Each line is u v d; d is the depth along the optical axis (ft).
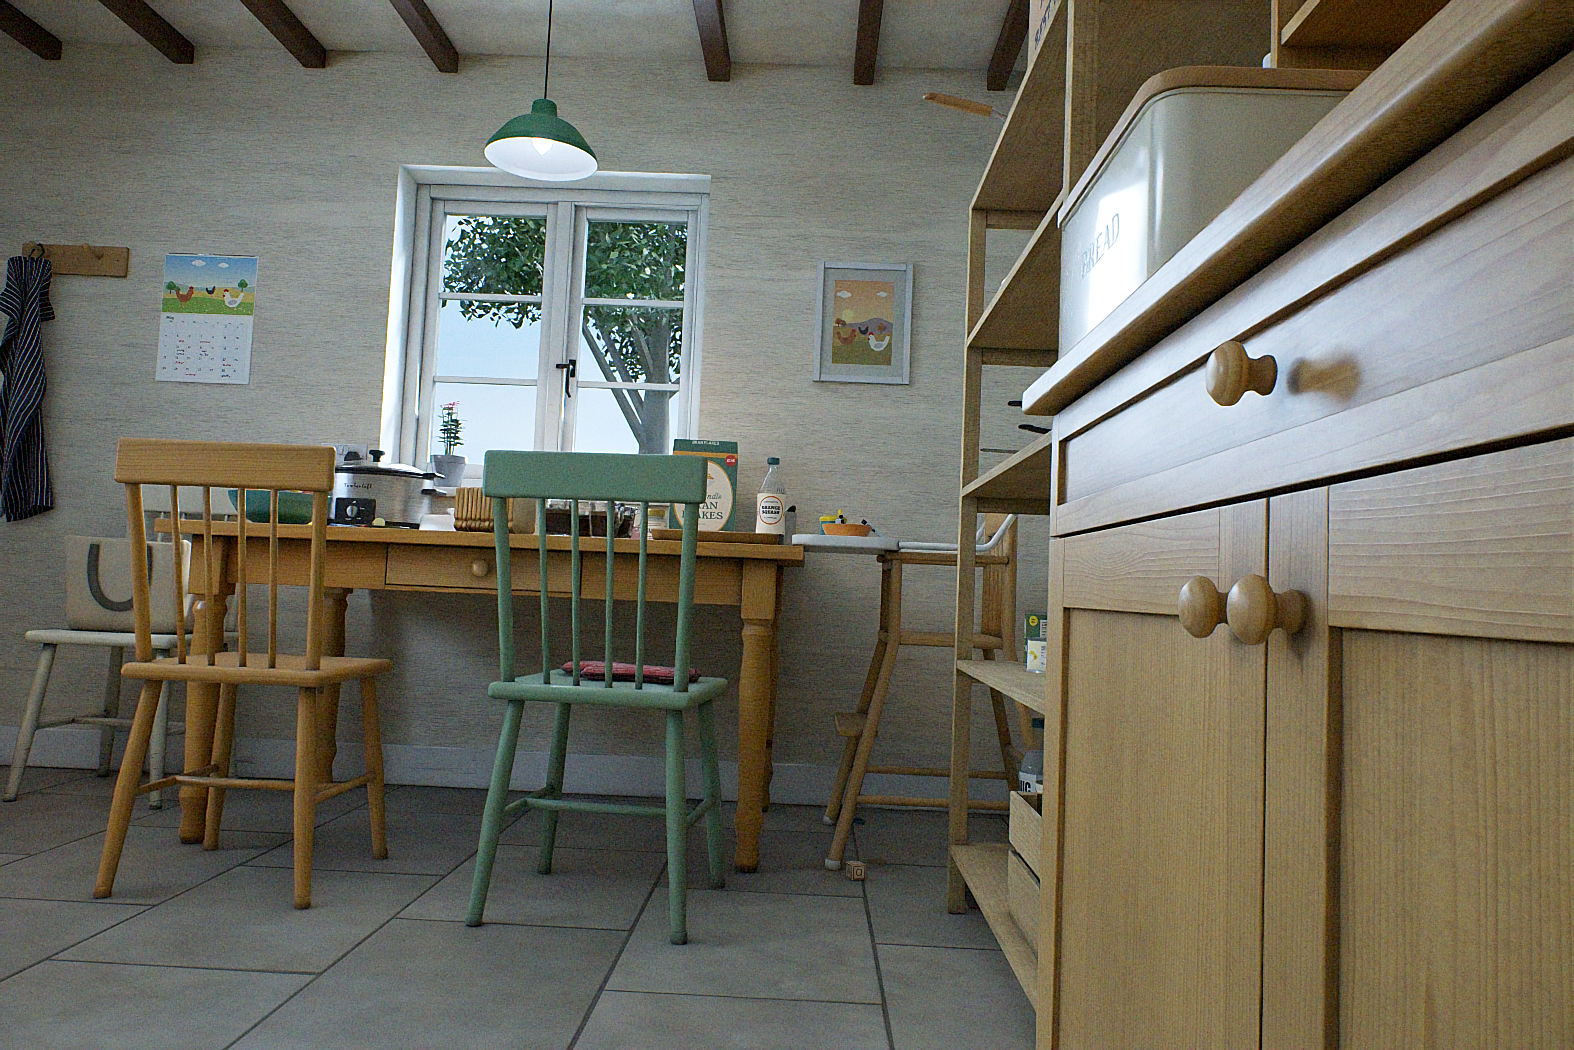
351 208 11.416
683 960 6.229
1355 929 1.796
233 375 11.307
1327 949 1.848
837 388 11.162
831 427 11.136
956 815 7.404
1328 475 1.903
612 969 6.045
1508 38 1.338
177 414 11.311
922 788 10.817
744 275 11.266
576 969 6.011
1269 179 1.965
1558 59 1.382
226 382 11.305
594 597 8.379
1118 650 3.227
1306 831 1.927
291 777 10.975
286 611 11.144
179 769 11.008
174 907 6.781
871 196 11.290
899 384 11.126
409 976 5.796
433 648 11.082
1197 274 2.350
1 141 11.559
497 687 6.785
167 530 8.251
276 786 7.526
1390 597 1.683
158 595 9.835
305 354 11.322
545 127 9.206
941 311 11.190
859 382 11.114
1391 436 1.700
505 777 6.798
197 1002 5.335
